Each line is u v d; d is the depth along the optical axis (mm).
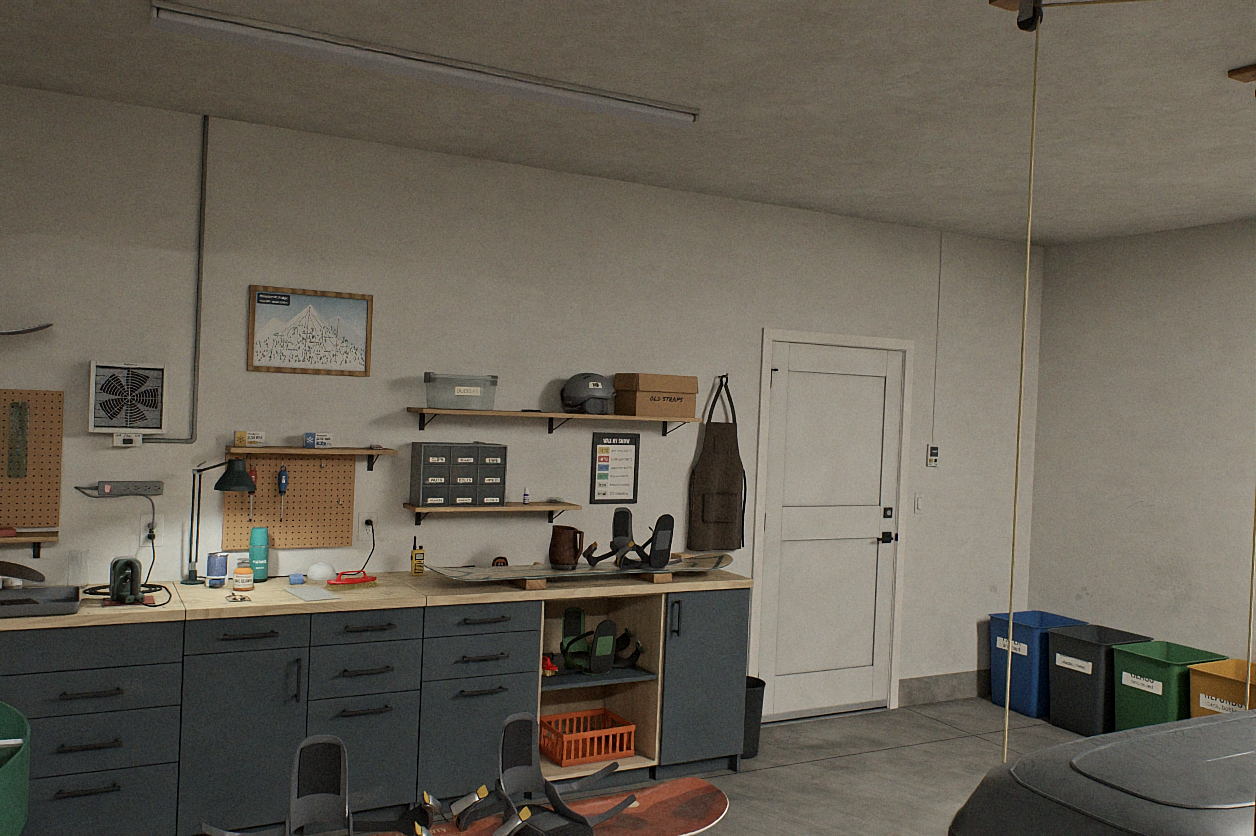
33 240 3828
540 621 4236
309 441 4229
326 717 3837
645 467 5083
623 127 4004
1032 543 6371
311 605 3775
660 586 4472
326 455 4330
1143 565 5708
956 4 2668
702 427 5233
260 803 3735
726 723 4685
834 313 5612
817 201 5269
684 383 4898
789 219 5452
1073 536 6112
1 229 3779
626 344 5014
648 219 5052
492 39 3078
